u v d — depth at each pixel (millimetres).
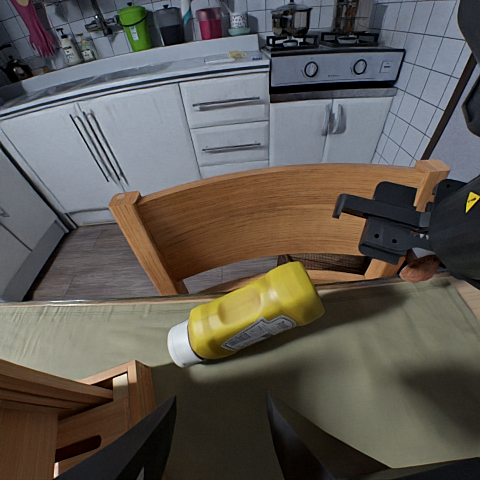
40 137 992
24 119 920
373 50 797
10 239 1028
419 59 751
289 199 284
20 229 1089
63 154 1071
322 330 225
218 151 1110
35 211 1192
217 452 164
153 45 1194
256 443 166
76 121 954
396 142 963
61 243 1423
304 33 893
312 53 811
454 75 623
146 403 176
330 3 1069
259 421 177
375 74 865
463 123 624
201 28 1069
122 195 251
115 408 158
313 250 339
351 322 227
